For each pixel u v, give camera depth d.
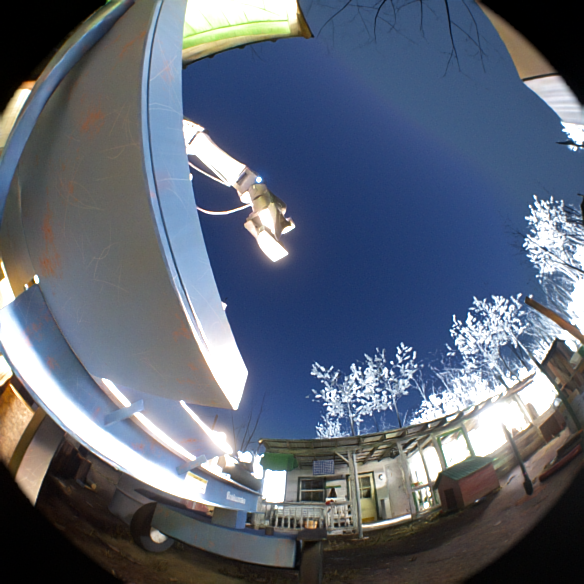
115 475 2.267
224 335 0.196
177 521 0.410
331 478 5.164
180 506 0.616
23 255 0.119
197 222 0.158
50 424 0.110
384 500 3.591
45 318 0.178
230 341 0.209
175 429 0.369
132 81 0.055
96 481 0.837
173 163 0.117
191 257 0.148
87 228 0.105
